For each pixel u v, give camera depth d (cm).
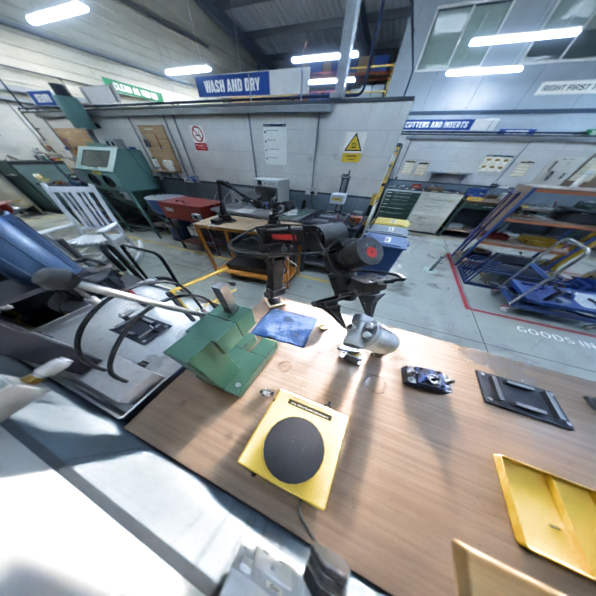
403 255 324.7
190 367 34.7
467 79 488.3
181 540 23.4
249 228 177.7
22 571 14.3
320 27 624.6
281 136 196.2
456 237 412.3
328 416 45.7
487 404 54.7
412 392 56.7
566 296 190.1
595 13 377.3
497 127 530.7
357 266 31.4
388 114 157.2
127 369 56.7
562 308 187.2
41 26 366.4
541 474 42.4
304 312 83.9
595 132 481.4
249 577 17.4
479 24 430.0
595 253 364.7
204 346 33.9
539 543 34.7
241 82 177.3
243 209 231.4
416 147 360.9
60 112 270.2
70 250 175.1
